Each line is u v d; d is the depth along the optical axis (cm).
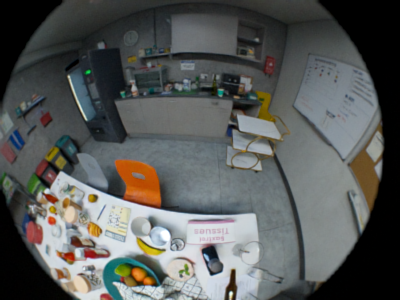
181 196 128.8
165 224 47.2
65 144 121.6
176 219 49.6
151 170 70.8
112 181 137.3
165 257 34.0
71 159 140.1
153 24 102.0
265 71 136.0
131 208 51.9
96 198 52.3
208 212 113.3
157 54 128.8
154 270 28.0
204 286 22.3
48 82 69.9
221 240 36.0
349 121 28.3
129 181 83.4
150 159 172.1
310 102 80.8
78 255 13.7
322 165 65.0
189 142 202.3
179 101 148.6
